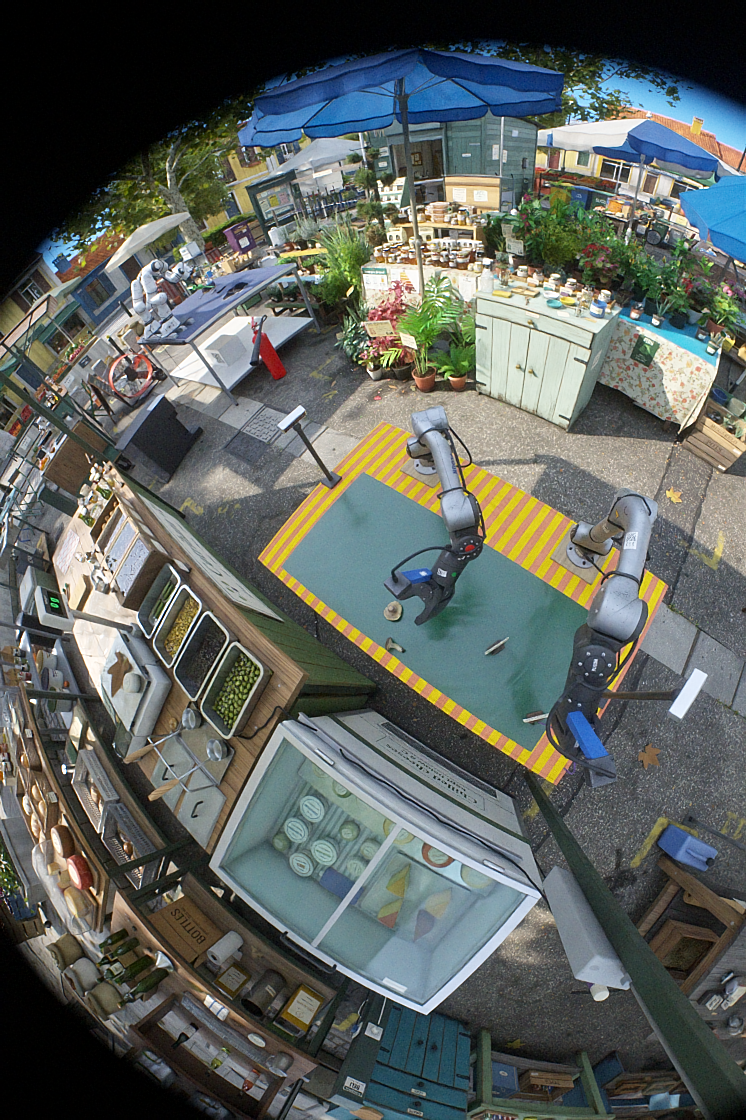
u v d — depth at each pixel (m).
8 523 1.369
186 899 1.023
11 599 1.709
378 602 0.943
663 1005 0.183
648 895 1.331
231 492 1.996
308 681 0.899
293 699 0.839
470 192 1.979
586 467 1.994
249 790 0.692
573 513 1.904
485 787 1.316
